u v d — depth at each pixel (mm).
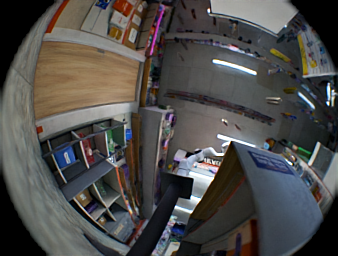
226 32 1621
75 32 392
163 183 979
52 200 160
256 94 1932
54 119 638
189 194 911
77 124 998
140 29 1306
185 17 1772
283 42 864
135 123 2177
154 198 3381
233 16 337
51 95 547
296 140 1601
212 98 2199
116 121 1534
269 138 2064
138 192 3061
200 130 2764
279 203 157
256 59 1607
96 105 1288
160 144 2515
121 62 1438
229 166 741
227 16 363
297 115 1438
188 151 3076
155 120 2237
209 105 2367
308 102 1039
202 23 1725
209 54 2050
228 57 1904
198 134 2816
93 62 950
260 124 2095
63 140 803
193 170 2668
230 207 407
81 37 518
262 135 2140
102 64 1111
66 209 284
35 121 382
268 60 1351
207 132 2710
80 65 783
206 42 1804
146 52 1793
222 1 220
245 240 162
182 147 3106
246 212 381
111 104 1546
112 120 1566
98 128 1191
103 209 1103
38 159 234
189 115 2749
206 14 1532
